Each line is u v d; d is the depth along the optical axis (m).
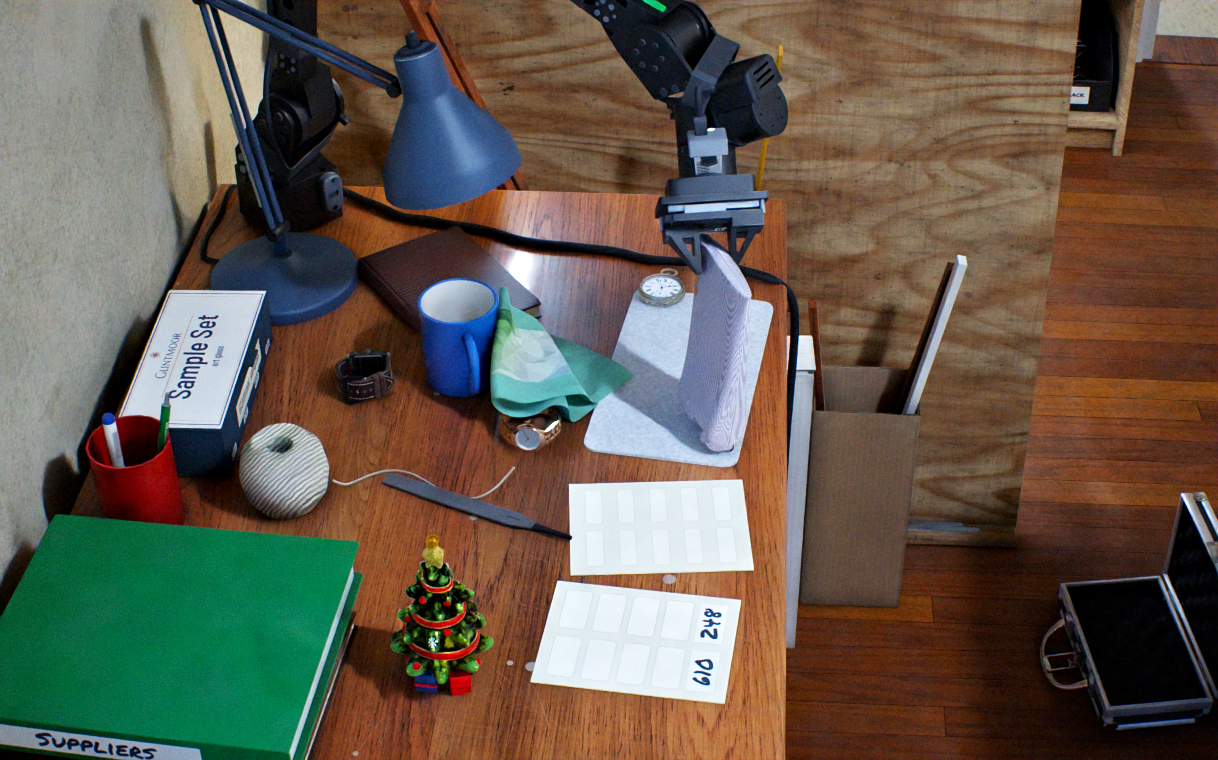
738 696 1.616
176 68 2.177
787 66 2.551
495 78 2.595
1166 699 2.597
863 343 2.764
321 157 2.217
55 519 1.702
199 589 1.626
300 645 1.570
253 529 1.799
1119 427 3.135
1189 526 2.697
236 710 1.509
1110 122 3.821
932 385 2.791
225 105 2.397
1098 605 2.760
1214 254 3.561
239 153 2.186
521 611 1.705
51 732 1.502
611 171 2.654
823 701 2.646
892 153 2.604
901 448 2.617
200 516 1.815
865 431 2.604
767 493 1.833
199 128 2.285
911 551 2.896
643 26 1.789
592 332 2.054
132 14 2.004
